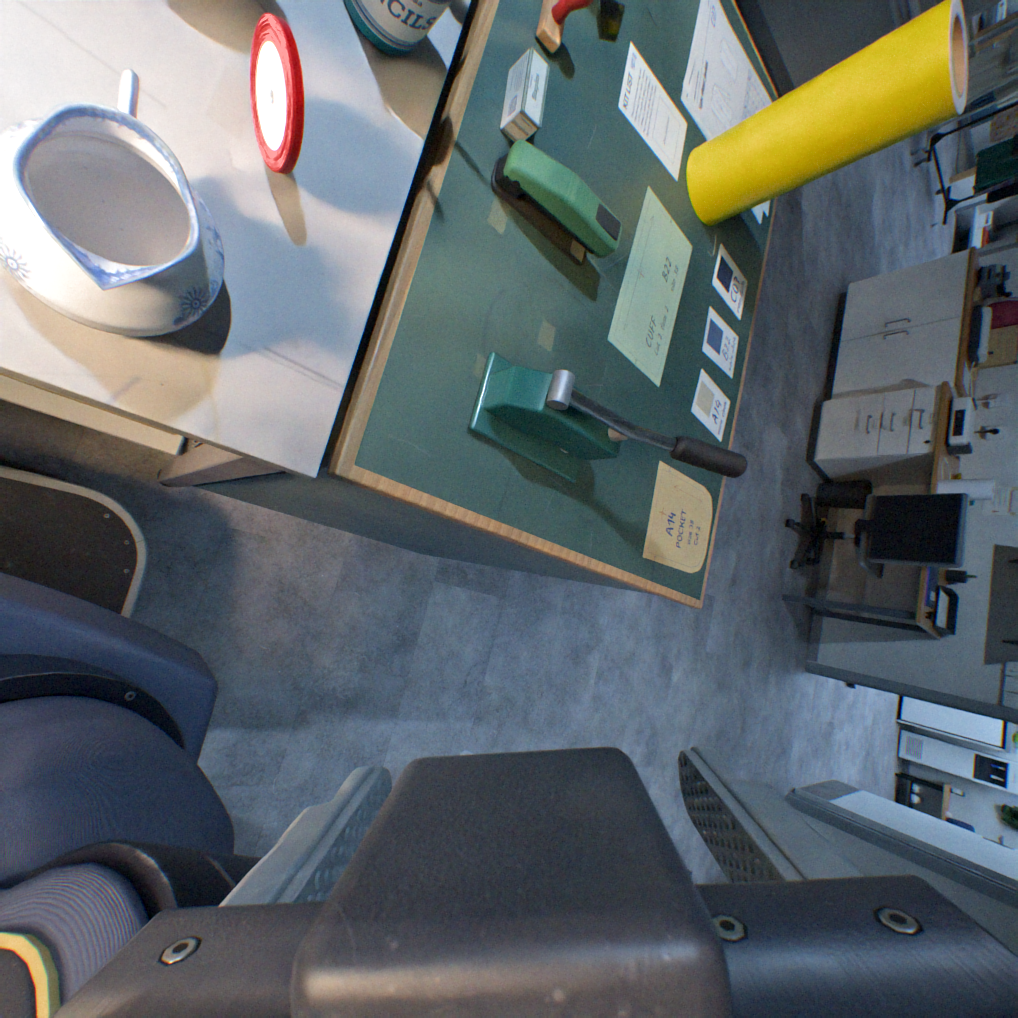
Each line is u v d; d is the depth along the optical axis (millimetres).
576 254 595
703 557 832
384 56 416
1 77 274
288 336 376
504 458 544
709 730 2737
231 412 353
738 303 877
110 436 1022
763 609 3135
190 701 289
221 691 1172
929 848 3000
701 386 806
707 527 837
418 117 439
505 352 539
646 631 2304
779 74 2917
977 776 5097
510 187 514
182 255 262
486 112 510
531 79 501
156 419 325
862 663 3409
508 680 1759
